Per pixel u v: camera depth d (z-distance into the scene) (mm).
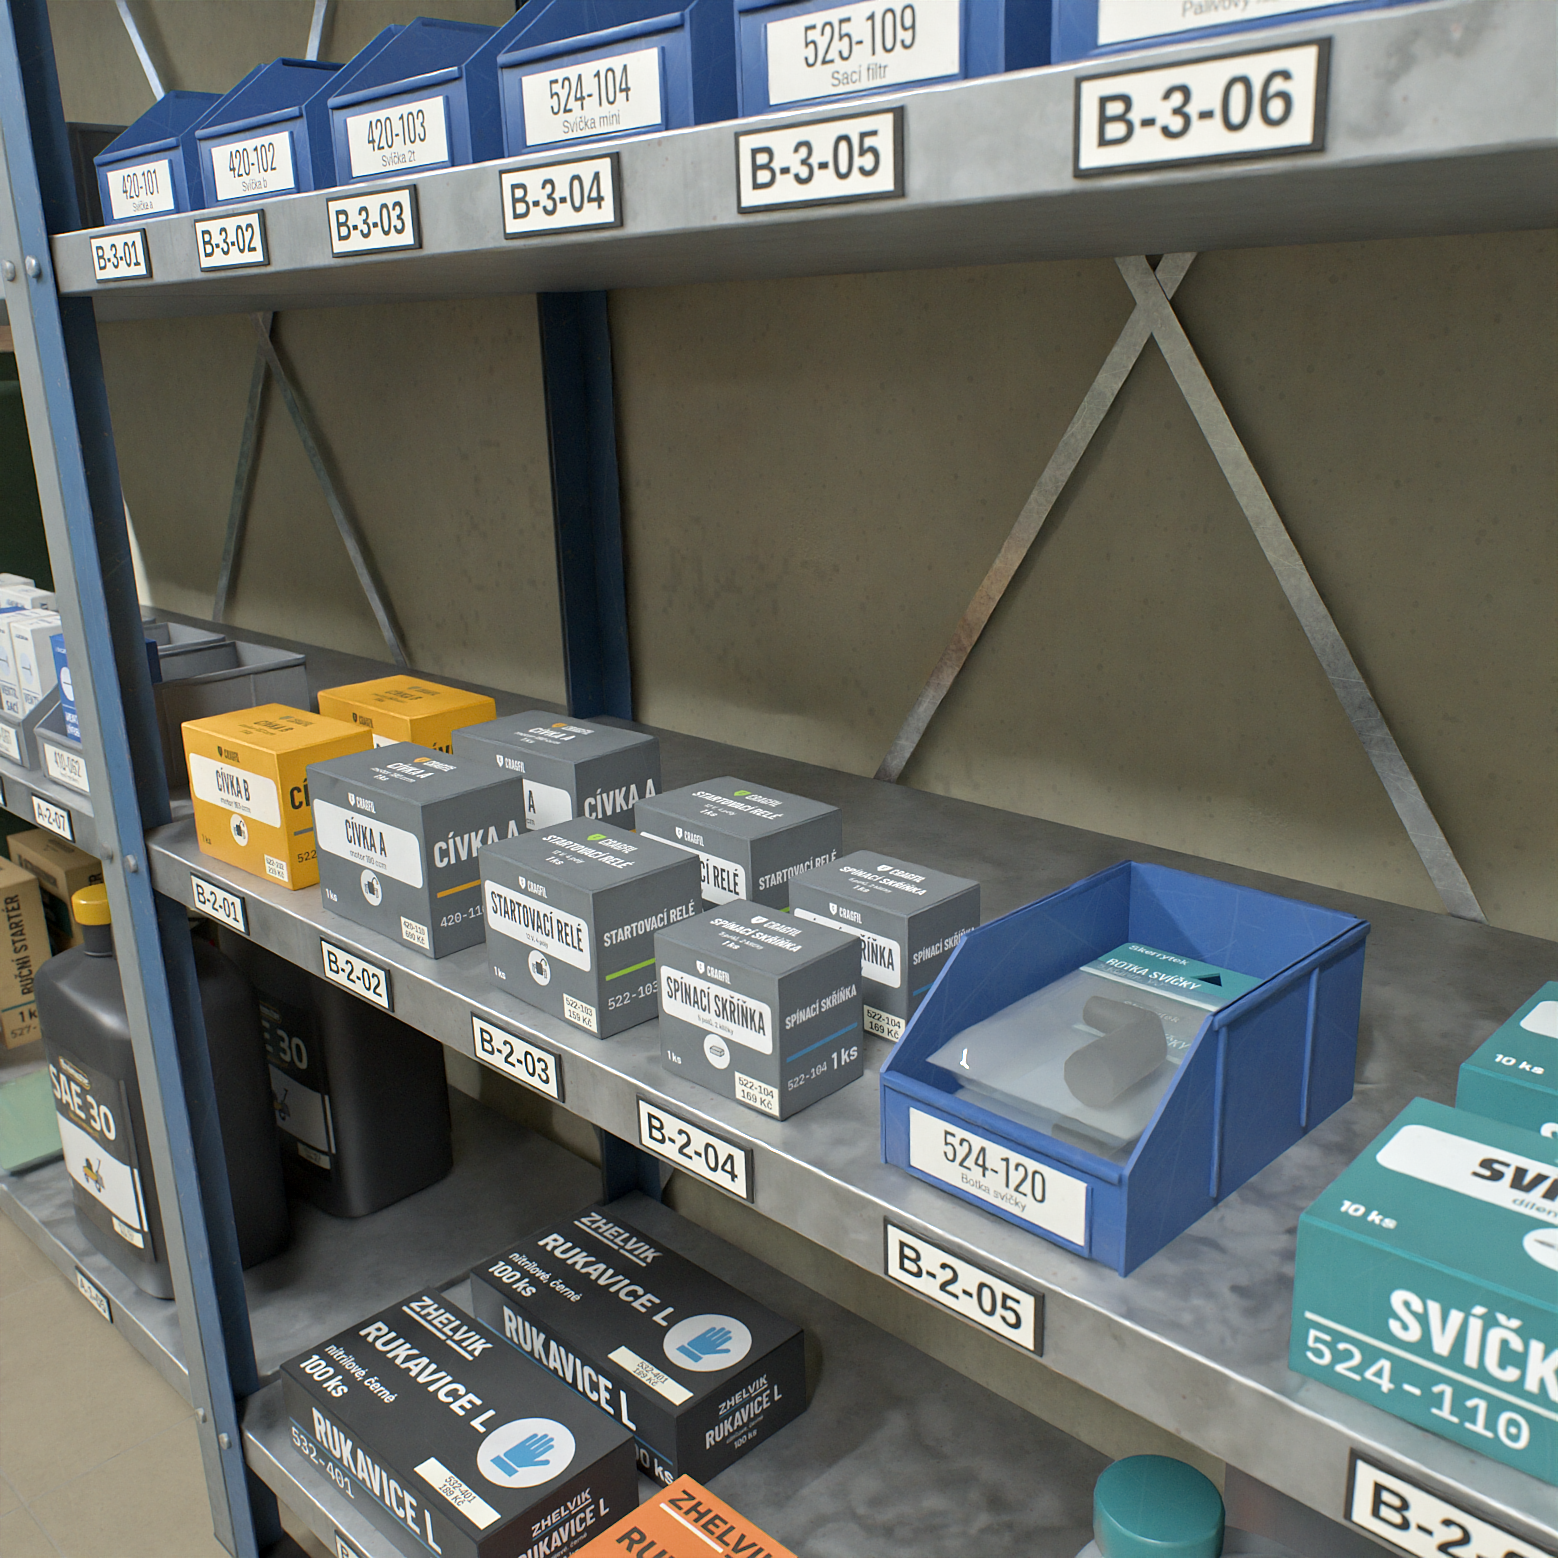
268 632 1657
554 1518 918
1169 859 860
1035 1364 1074
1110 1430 1037
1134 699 892
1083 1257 499
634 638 1210
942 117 415
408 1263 1259
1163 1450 1007
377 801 759
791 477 1048
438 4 1204
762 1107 595
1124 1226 482
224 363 1590
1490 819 760
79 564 913
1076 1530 958
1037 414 895
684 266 753
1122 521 871
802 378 1020
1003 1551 944
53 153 868
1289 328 776
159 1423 1286
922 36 435
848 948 601
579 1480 927
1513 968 704
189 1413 1297
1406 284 730
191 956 1016
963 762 996
